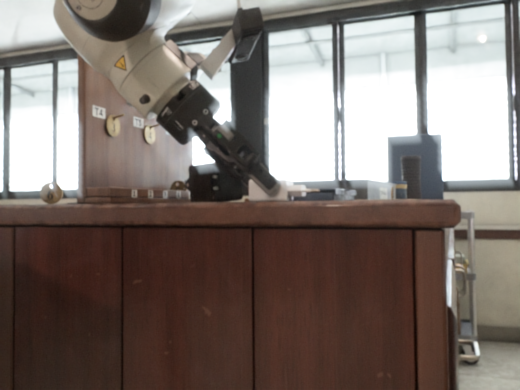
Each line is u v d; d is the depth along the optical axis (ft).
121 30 1.713
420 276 1.786
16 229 2.430
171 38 14.398
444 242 1.772
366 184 3.508
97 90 2.559
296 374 1.933
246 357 2.005
